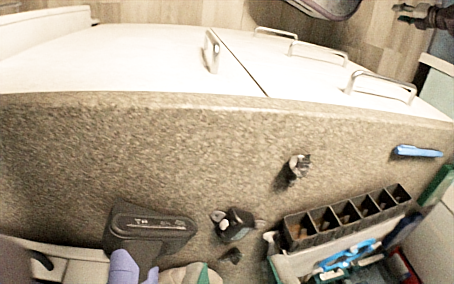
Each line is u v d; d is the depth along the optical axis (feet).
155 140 0.550
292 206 0.805
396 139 0.705
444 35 3.467
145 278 0.501
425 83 3.717
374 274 1.376
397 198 0.810
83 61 0.879
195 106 0.521
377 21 3.224
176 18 2.875
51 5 2.351
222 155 0.610
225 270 1.055
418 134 0.718
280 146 0.625
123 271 0.485
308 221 0.784
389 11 3.121
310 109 0.597
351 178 0.778
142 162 0.583
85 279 0.630
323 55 1.997
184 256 0.906
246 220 0.711
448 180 0.933
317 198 0.807
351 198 0.813
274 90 0.790
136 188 0.633
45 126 0.470
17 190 0.568
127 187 0.626
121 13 2.683
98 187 0.610
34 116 0.449
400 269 3.557
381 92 1.127
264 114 0.557
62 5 2.401
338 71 1.391
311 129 0.608
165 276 0.898
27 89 0.575
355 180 0.791
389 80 0.902
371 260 1.405
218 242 0.871
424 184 0.983
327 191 0.793
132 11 2.701
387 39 3.443
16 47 1.141
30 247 0.656
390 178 0.846
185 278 0.361
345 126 0.624
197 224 0.776
